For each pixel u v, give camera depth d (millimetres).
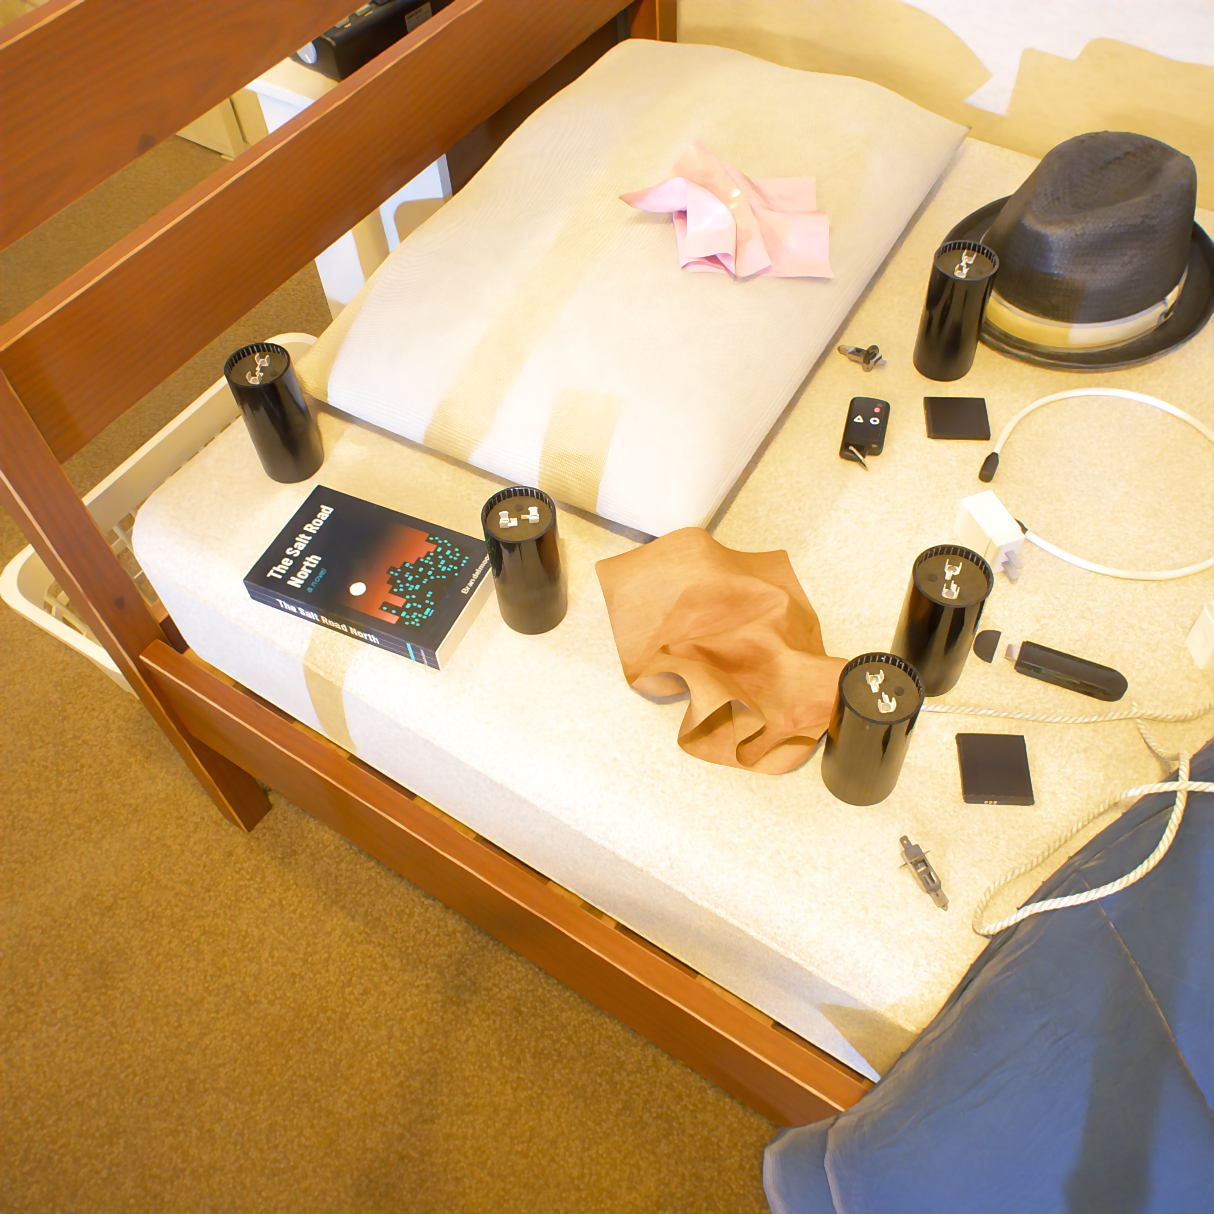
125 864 1384
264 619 920
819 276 959
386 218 1380
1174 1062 632
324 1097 1217
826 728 780
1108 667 836
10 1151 1198
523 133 1105
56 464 922
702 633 862
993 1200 633
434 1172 1169
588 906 952
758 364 925
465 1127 1193
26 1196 1172
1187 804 698
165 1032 1264
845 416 1009
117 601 1045
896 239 1077
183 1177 1177
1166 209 968
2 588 1323
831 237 1003
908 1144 645
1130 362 1005
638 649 864
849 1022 778
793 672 810
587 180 1032
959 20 1232
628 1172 1161
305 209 1046
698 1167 1160
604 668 863
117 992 1293
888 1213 645
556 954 983
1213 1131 618
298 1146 1189
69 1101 1226
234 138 2213
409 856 1038
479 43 1146
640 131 1067
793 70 1169
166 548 960
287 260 1055
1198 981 652
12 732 1501
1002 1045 650
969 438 983
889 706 711
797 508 949
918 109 1145
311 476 990
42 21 769
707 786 802
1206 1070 630
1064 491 947
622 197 935
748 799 794
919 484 959
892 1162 647
